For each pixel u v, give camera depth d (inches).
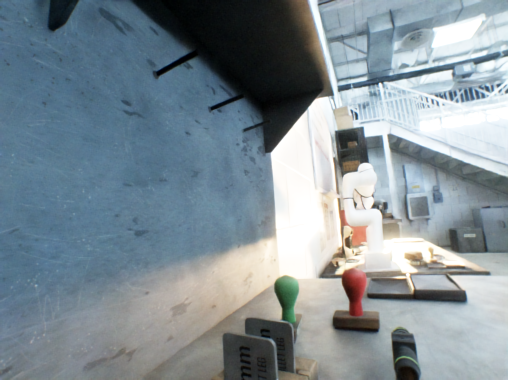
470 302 13.23
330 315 13.79
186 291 11.70
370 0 227.34
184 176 12.75
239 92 20.41
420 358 8.70
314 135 59.77
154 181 10.78
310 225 45.27
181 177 12.53
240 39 15.68
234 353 6.34
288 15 13.80
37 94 6.68
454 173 231.80
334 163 102.39
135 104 10.18
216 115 16.50
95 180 8.16
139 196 9.90
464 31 161.02
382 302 14.83
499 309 12.15
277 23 14.41
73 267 7.08
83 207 7.65
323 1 187.57
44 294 6.27
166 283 10.59
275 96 23.94
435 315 12.08
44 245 6.44
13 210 5.90
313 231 47.32
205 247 13.65
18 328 5.71
